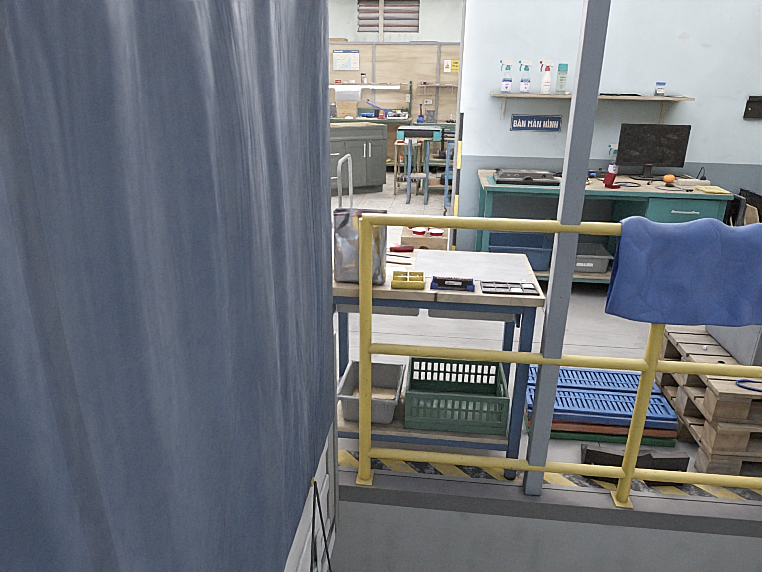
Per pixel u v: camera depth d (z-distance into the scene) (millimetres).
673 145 3686
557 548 2023
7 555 394
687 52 3662
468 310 1857
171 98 594
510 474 2062
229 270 793
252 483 942
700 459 2102
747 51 3617
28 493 409
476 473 2105
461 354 1830
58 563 444
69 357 461
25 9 385
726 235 1589
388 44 8723
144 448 583
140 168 545
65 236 447
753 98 3690
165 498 629
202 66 646
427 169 6567
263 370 939
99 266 493
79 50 442
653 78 3741
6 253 378
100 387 505
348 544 2134
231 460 838
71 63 436
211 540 788
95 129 470
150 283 574
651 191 3340
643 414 1825
